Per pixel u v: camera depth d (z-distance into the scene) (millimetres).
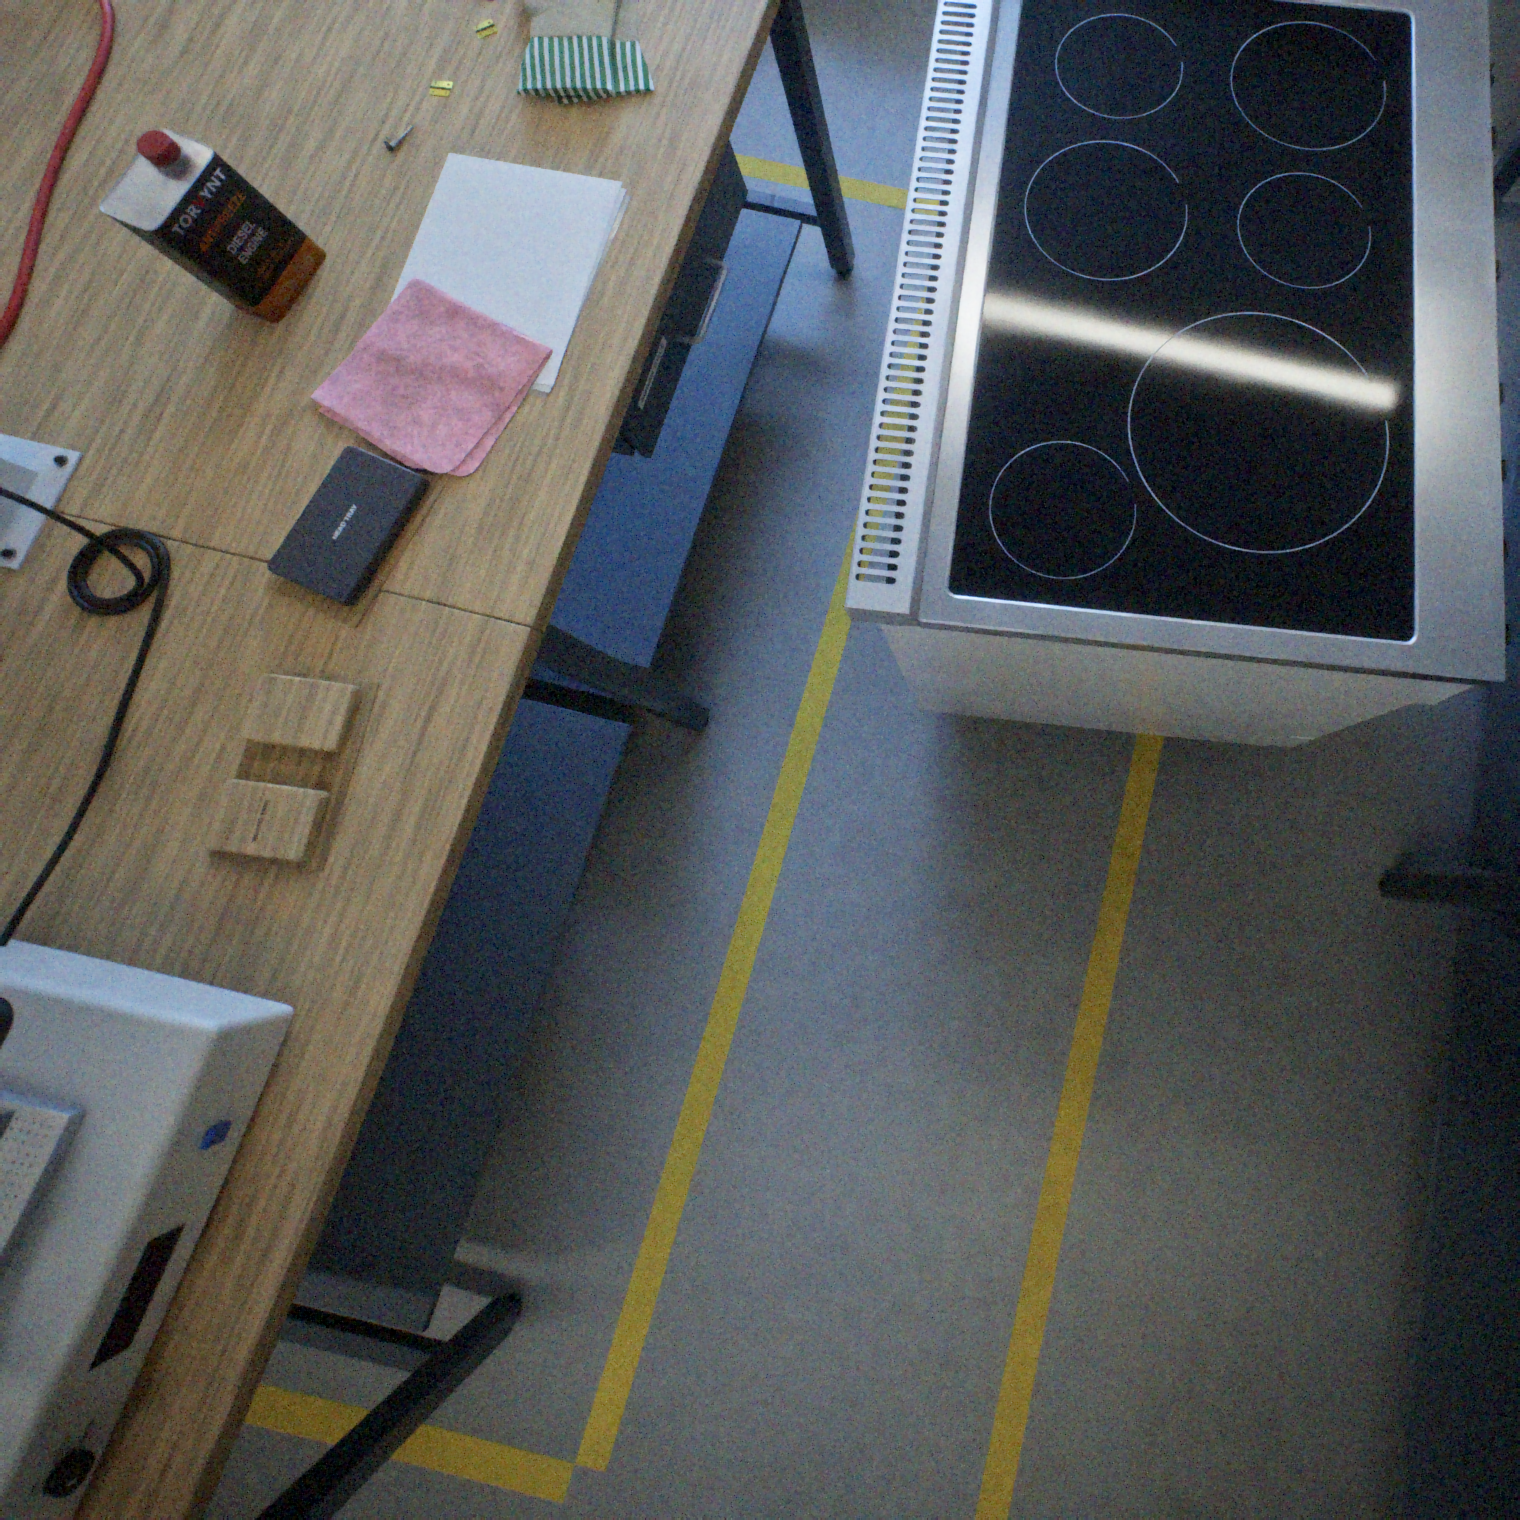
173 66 1339
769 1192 1795
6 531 1162
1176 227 1288
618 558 1875
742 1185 1797
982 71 1309
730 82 1349
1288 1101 1850
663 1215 1782
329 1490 1249
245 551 1166
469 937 1696
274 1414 1700
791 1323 1743
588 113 1332
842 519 2132
